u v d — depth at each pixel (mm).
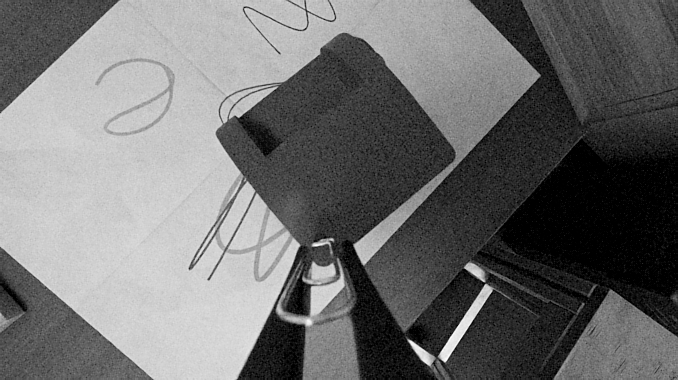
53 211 153
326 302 164
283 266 162
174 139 158
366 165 129
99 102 155
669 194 707
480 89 170
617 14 133
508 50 172
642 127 835
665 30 121
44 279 153
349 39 139
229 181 160
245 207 161
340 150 128
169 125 157
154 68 157
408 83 167
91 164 155
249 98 161
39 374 153
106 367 156
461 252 170
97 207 155
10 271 152
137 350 157
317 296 164
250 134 145
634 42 133
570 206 926
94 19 155
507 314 1118
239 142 132
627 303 281
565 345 286
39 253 153
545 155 174
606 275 696
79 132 154
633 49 134
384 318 67
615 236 732
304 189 127
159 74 157
